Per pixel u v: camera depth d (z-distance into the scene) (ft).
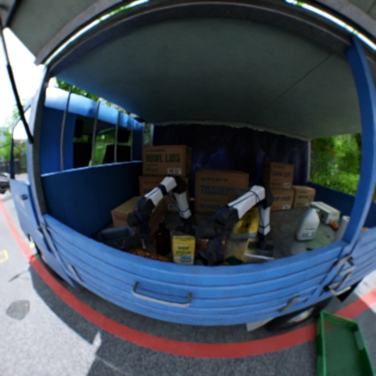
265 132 4.983
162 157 4.203
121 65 1.389
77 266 1.029
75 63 0.902
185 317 0.903
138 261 0.823
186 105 3.787
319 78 0.844
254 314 0.780
